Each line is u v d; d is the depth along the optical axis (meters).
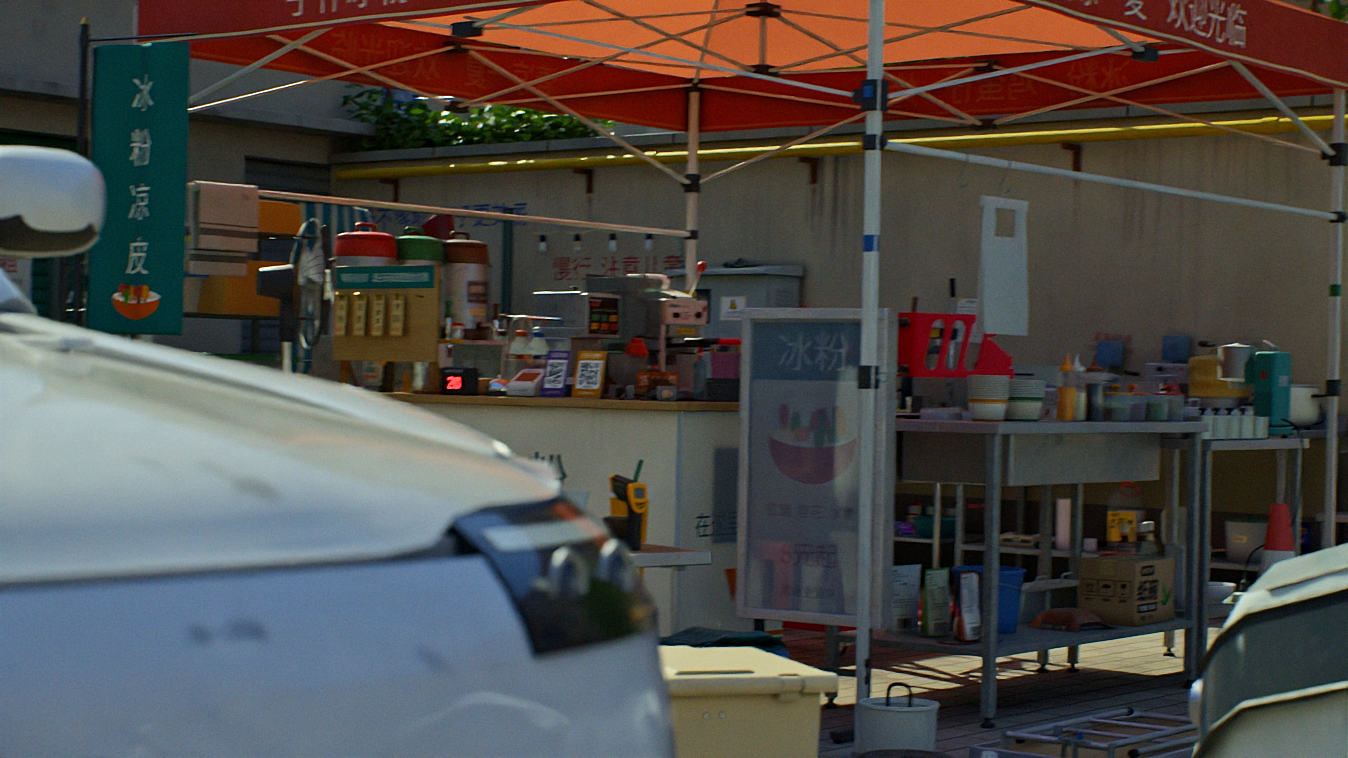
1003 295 6.531
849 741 6.341
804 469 6.511
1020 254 6.593
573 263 12.938
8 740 1.278
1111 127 10.872
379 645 1.517
